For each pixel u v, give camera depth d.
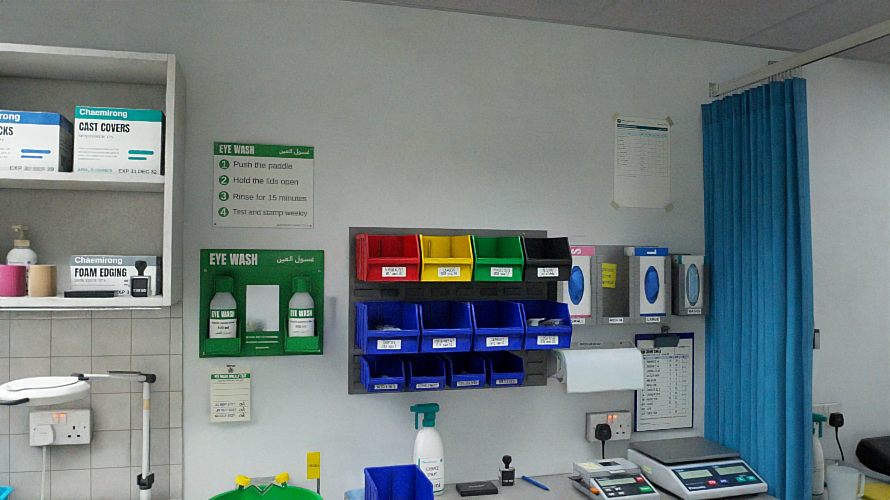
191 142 1.863
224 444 1.866
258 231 1.905
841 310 2.444
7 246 1.705
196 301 1.856
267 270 1.901
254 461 1.886
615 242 2.201
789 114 1.934
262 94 1.917
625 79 2.226
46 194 1.733
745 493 1.875
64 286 1.739
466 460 2.050
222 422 1.866
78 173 1.549
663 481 1.937
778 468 1.924
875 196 2.500
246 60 1.907
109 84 1.780
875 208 2.499
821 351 2.415
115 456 1.783
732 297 2.125
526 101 2.130
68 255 1.744
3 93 1.710
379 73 2.008
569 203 2.161
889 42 2.288
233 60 1.897
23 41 1.754
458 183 2.064
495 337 1.851
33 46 1.517
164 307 1.825
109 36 1.811
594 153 2.189
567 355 2.051
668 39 2.274
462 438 2.049
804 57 1.902
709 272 2.243
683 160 2.277
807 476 1.870
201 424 1.852
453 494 1.933
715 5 1.997
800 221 1.896
